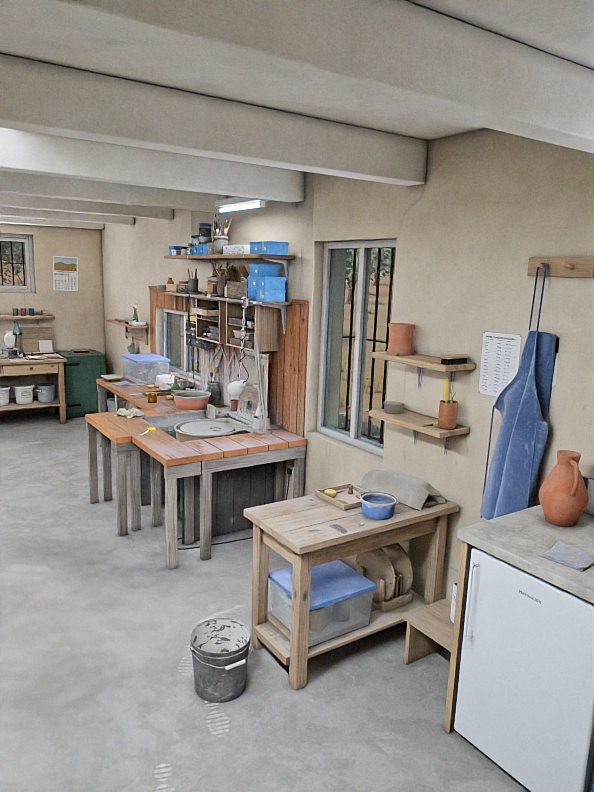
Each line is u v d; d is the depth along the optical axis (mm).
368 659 2975
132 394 5424
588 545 2219
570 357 2536
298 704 2649
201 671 2620
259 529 2889
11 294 7281
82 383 7483
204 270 5346
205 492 3844
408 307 3298
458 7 1559
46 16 1175
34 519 4489
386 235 3392
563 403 2581
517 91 1798
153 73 2162
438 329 3131
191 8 1235
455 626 2424
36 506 4733
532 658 2125
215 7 1261
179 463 3698
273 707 2626
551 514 2379
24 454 6023
